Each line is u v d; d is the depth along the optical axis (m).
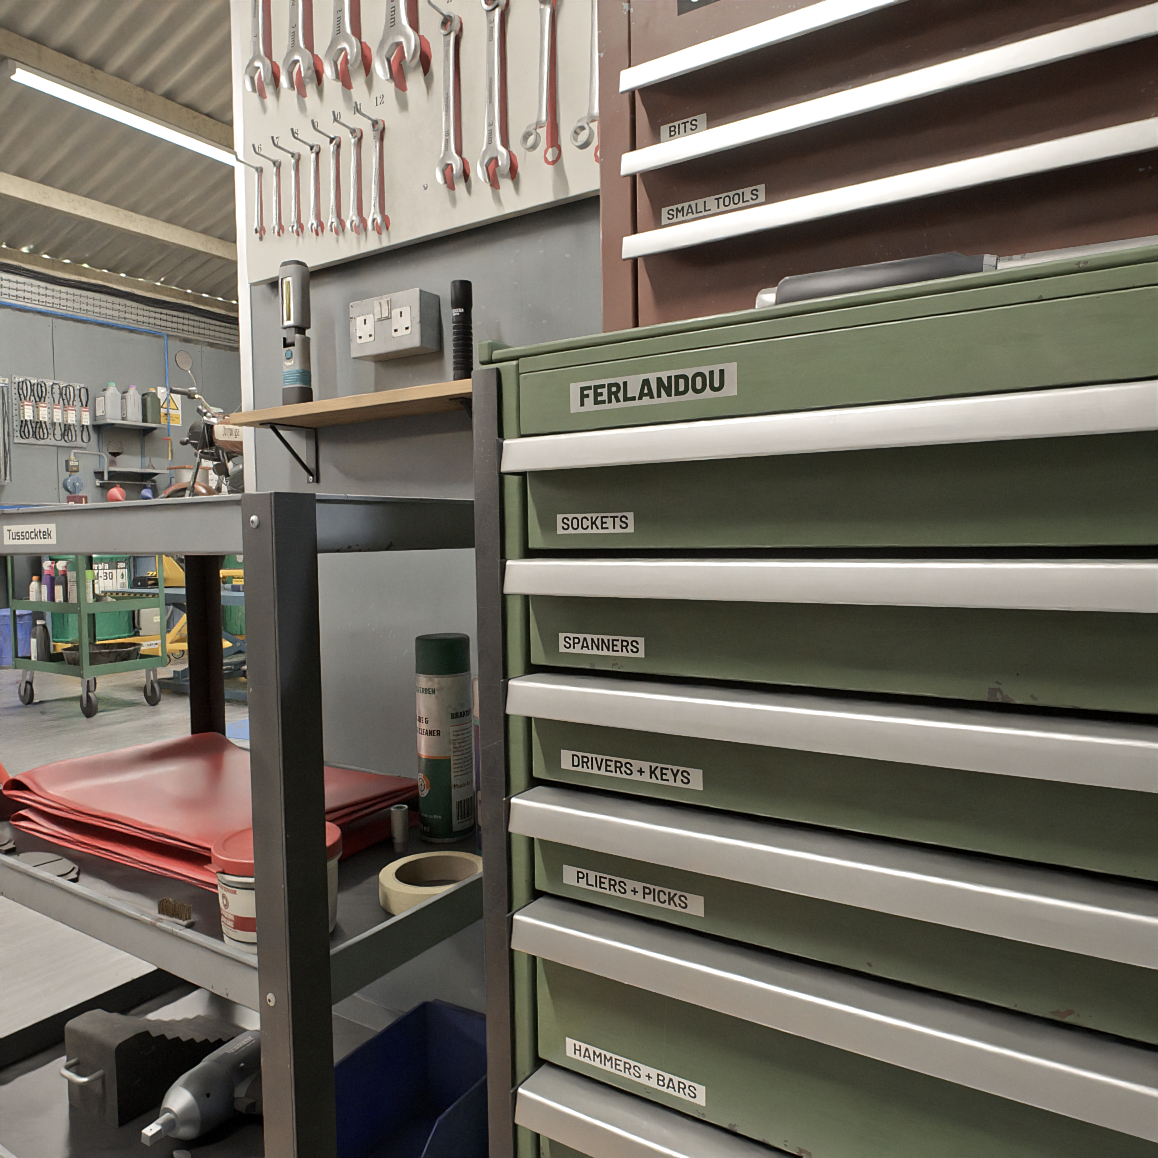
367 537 0.689
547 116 1.109
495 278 1.232
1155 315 0.372
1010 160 0.494
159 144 5.428
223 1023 1.191
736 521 0.483
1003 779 0.415
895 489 0.436
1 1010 1.532
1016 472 0.406
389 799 1.033
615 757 0.533
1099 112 0.490
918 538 0.431
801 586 0.436
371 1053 0.946
